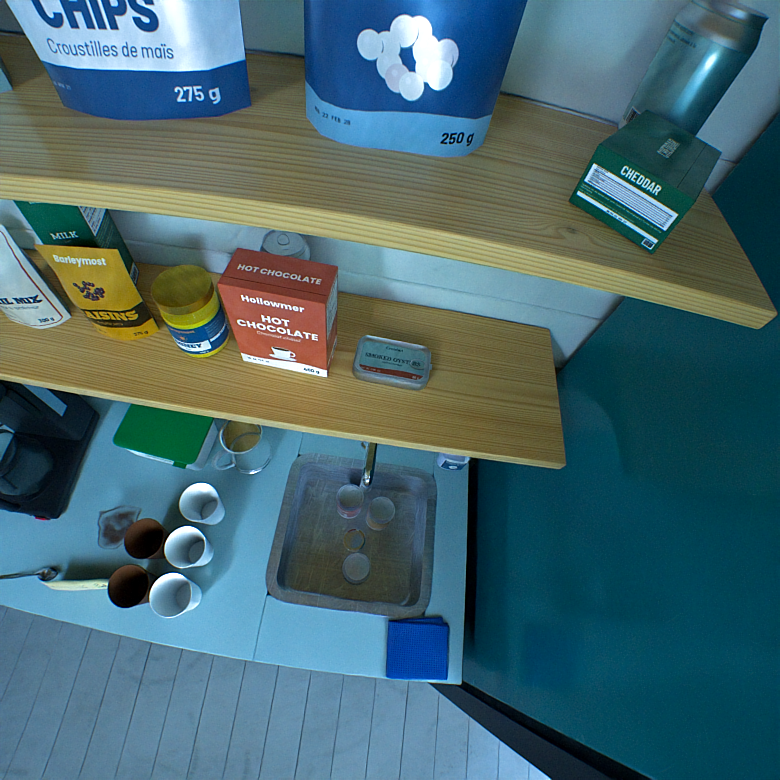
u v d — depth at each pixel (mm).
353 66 226
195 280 457
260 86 301
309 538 985
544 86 342
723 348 344
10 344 496
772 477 275
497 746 1373
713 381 352
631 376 484
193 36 218
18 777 1116
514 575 727
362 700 1409
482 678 772
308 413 508
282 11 309
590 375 584
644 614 384
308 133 268
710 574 316
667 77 267
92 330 526
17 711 1204
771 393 288
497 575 808
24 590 713
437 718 1406
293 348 489
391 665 743
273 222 234
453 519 921
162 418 855
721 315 253
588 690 442
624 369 501
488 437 525
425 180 255
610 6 278
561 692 496
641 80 297
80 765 1161
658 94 279
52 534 776
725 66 243
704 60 244
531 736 539
